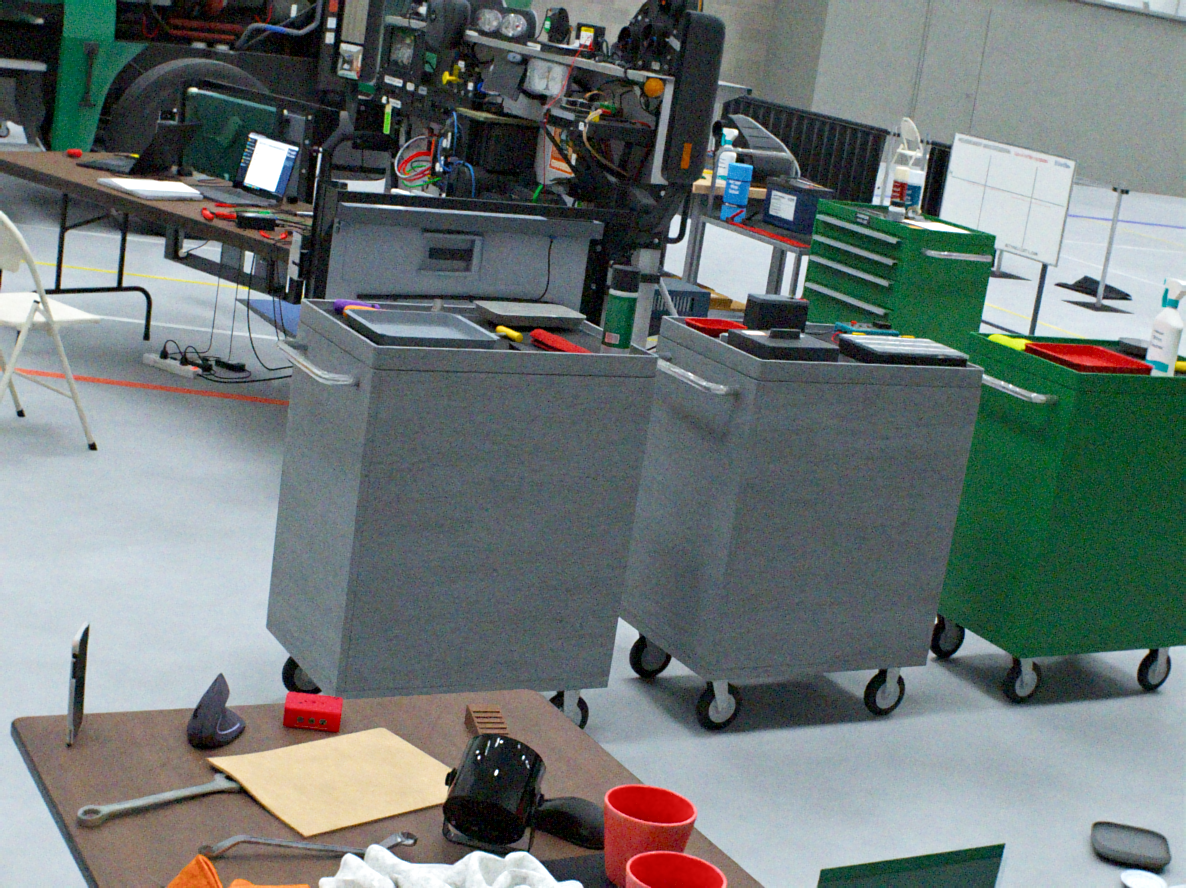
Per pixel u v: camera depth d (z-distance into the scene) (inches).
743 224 347.13
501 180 273.27
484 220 227.91
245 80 408.25
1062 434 191.68
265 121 321.41
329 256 223.31
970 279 308.87
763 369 170.41
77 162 289.78
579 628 168.93
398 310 171.06
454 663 163.66
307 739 95.85
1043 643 198.38
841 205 321.24
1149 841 169.38
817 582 180.73
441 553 159.86
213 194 276.27
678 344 182.37
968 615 204.30
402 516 157.04
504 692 106.14
